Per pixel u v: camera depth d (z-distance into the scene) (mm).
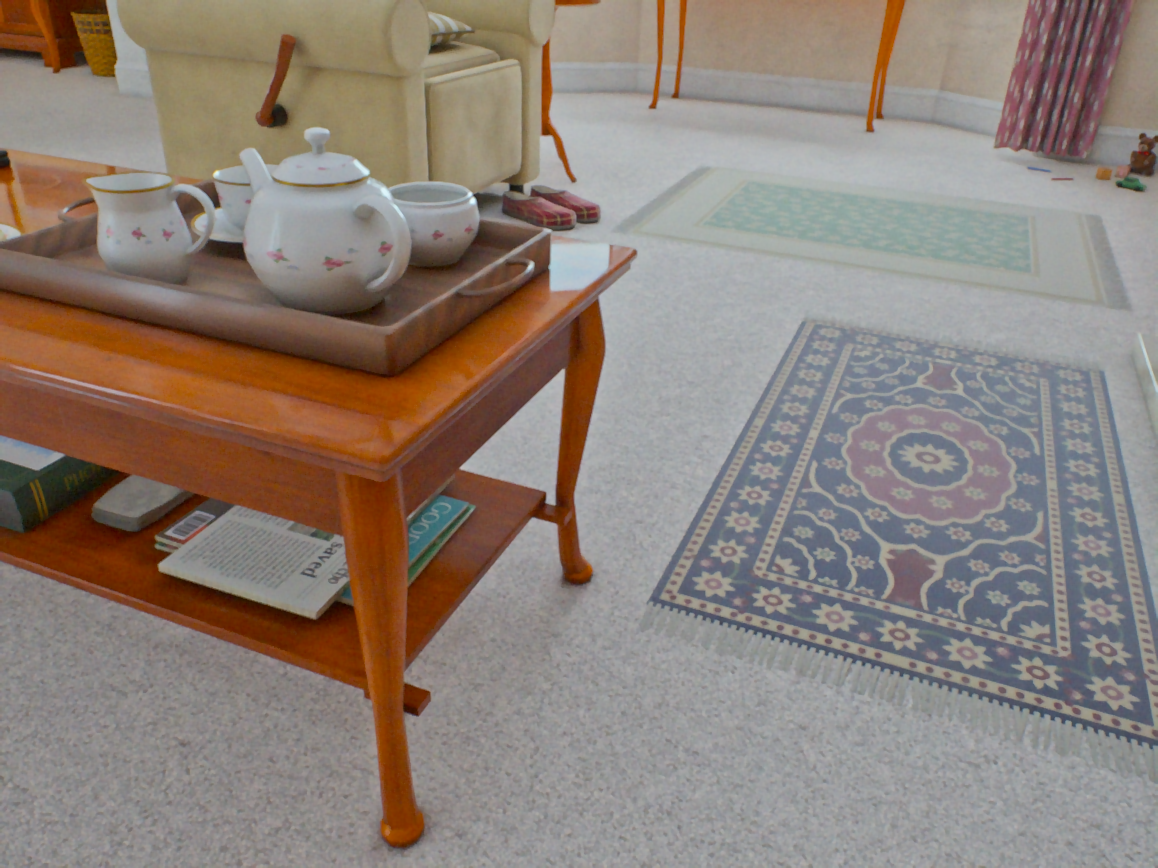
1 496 1022
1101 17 3372
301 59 2142
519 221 2686
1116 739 1017
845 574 1251
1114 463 1546
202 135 2380
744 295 2210
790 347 1937
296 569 963
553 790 930
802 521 1360
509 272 878
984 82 4112
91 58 4632
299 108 2235
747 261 2437
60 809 890
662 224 2691
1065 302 2247
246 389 698
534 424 1605
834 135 4002
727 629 1153
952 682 1080
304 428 649
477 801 915
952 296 2256
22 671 1047
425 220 884
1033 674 1094
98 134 3499
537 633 1134
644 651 1113
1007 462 1536
